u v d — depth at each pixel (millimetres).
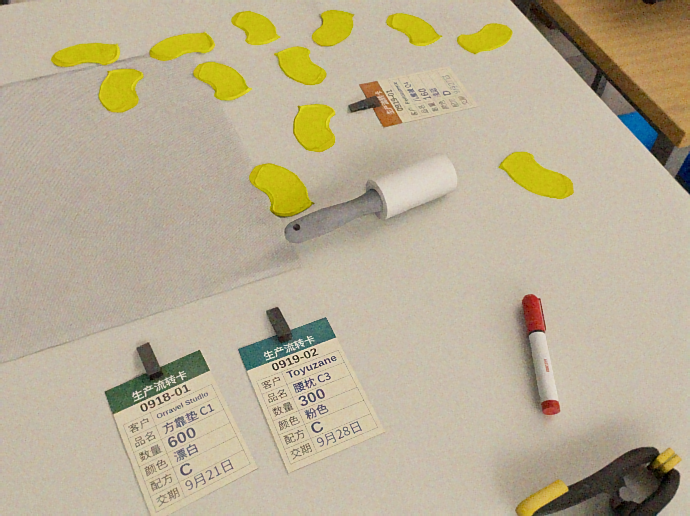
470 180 868
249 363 692
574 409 669
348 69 1011
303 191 847
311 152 895
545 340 701
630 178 876
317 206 834
